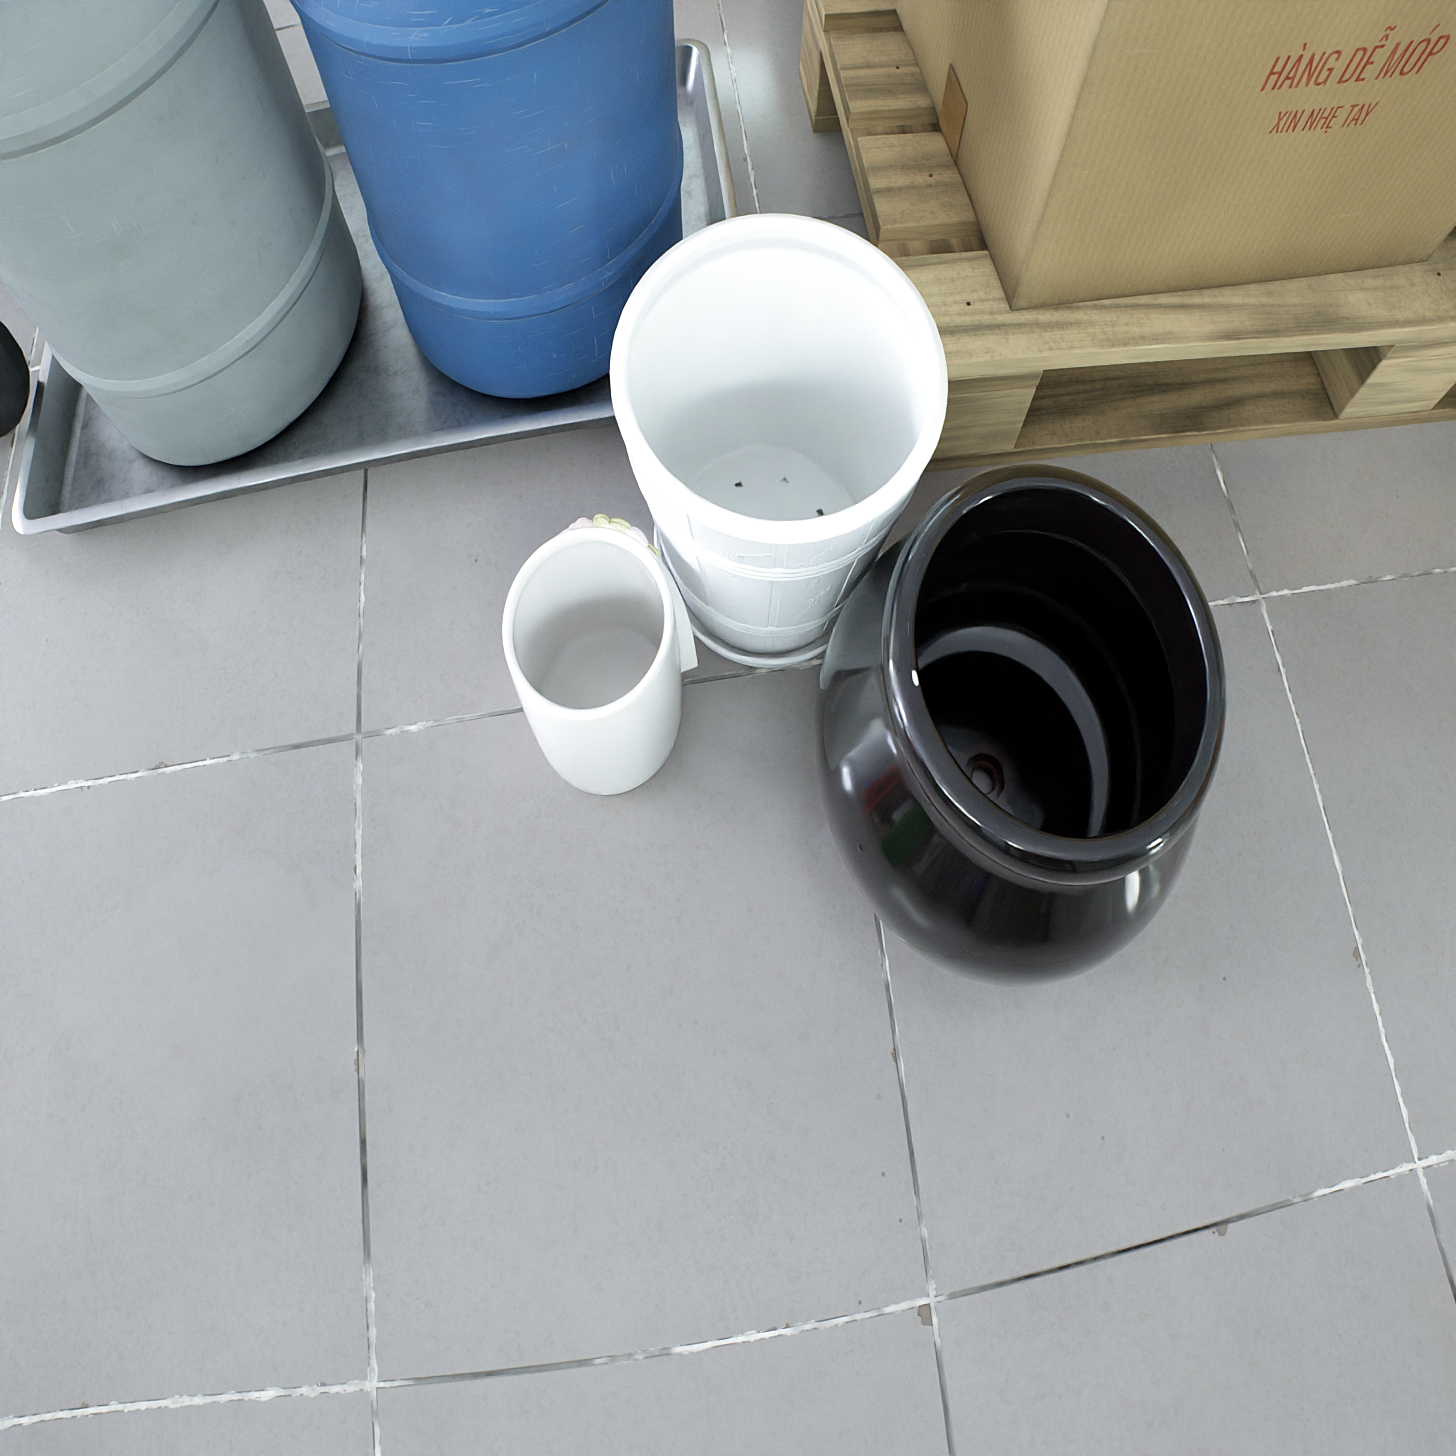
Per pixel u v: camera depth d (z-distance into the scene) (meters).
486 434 0.796
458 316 0.760
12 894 0.719
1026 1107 0.664
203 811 0.740
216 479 0.789
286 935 0.708
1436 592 0.794
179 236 0.643
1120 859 0.511
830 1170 0.654
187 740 0.760
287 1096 0.670
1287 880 0.712
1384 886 0.709
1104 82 0.553
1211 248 0.696
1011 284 0.713
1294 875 0.714
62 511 0.830
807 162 0.957
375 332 0.887
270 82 0.667
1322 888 0.710
